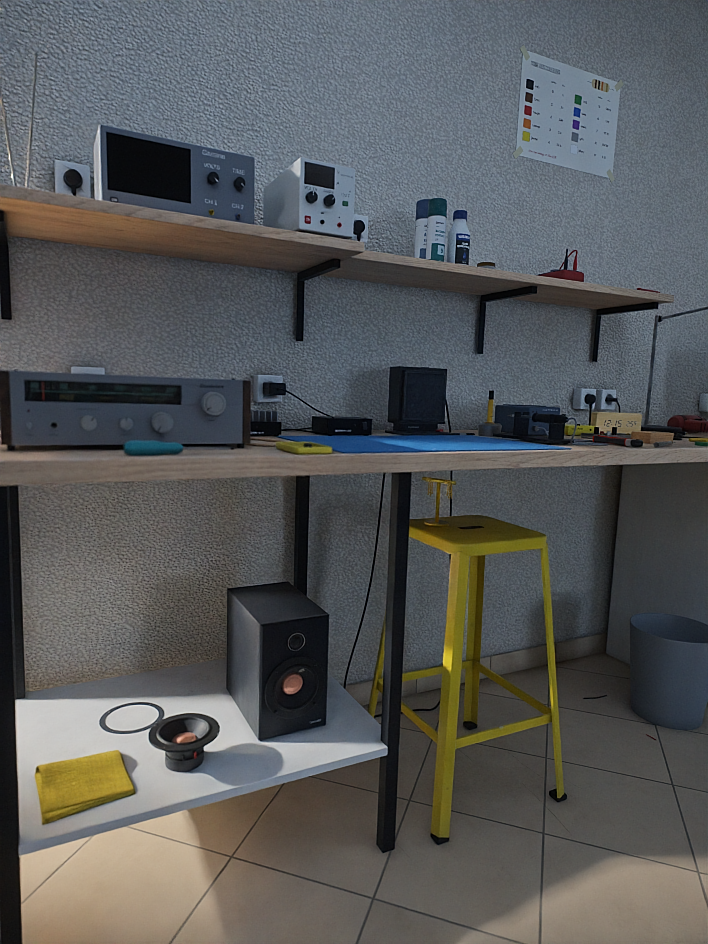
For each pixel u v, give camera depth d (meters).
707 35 2.240
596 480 2.294
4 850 0.988
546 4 1.919
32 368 1.426
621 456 1.428
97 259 1.456
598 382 2.232
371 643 1.943
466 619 2.103
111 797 1.110
